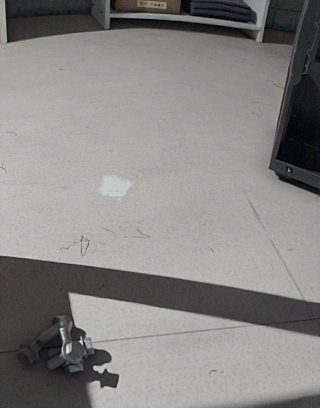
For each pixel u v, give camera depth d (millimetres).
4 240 707
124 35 1356
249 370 572
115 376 568
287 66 1294
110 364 578
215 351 589
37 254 688
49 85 1057
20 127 919
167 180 804
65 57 1193
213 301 637
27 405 545
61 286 651
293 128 867
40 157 845
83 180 799
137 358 583
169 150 867
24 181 798
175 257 686
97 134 899
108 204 758
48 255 687
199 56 1252
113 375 568
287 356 584
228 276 666
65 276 662
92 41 1299
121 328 609
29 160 839
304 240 721
